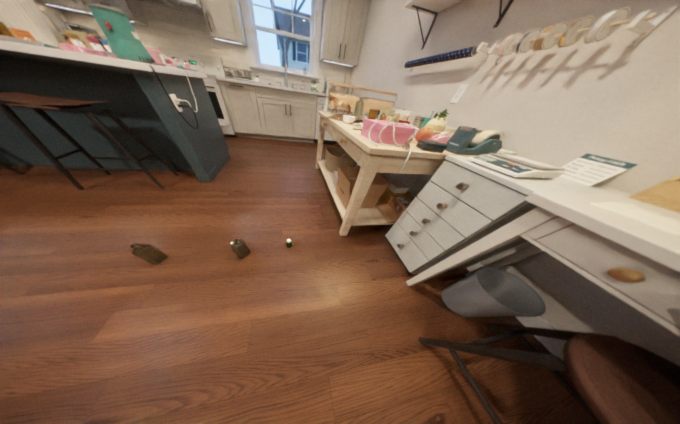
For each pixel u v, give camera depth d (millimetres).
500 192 502
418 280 814
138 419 452
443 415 528
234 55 2398
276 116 2680
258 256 930
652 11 489
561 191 454
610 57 556
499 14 816
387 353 642
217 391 510
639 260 290
